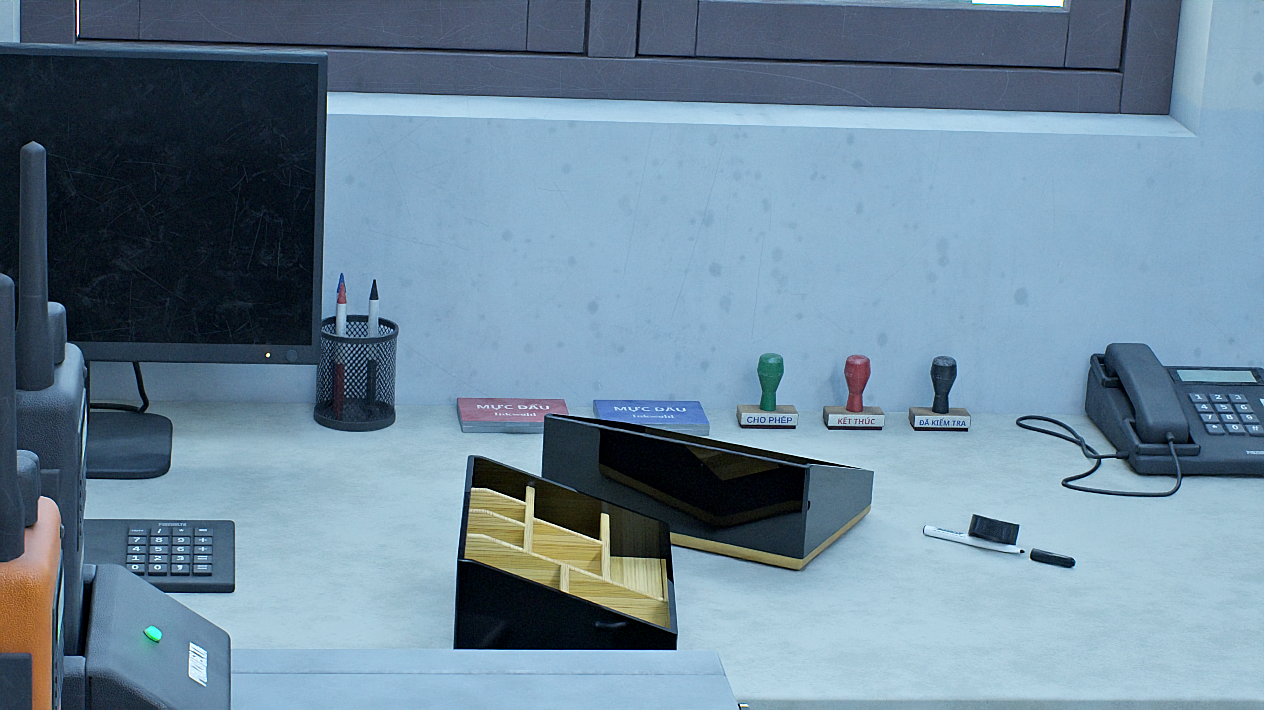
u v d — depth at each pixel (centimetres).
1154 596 277.2
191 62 289.3
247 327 295.7
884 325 322.7
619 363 320.4
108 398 314.7
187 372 315.0
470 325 317.2
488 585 248.4
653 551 275.0
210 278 294.1
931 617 269.3
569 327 318.6
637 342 319.9
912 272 321.4
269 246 294.2
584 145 313.1
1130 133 320.8
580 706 103.6
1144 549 288.8
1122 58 328.9
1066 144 319.3
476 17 318.6
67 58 287.8
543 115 313.5
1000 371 325.8
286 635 257.3
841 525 285.3
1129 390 314.1
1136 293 325.1
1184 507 300.8
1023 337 325.0
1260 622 272.5
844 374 317.6
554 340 318.8
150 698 92.1
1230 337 327.9
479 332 317.5
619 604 258.8
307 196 293.5
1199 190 322.6
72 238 291.6
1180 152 321.1
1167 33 327.6
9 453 77.2
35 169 89.3
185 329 295.0
